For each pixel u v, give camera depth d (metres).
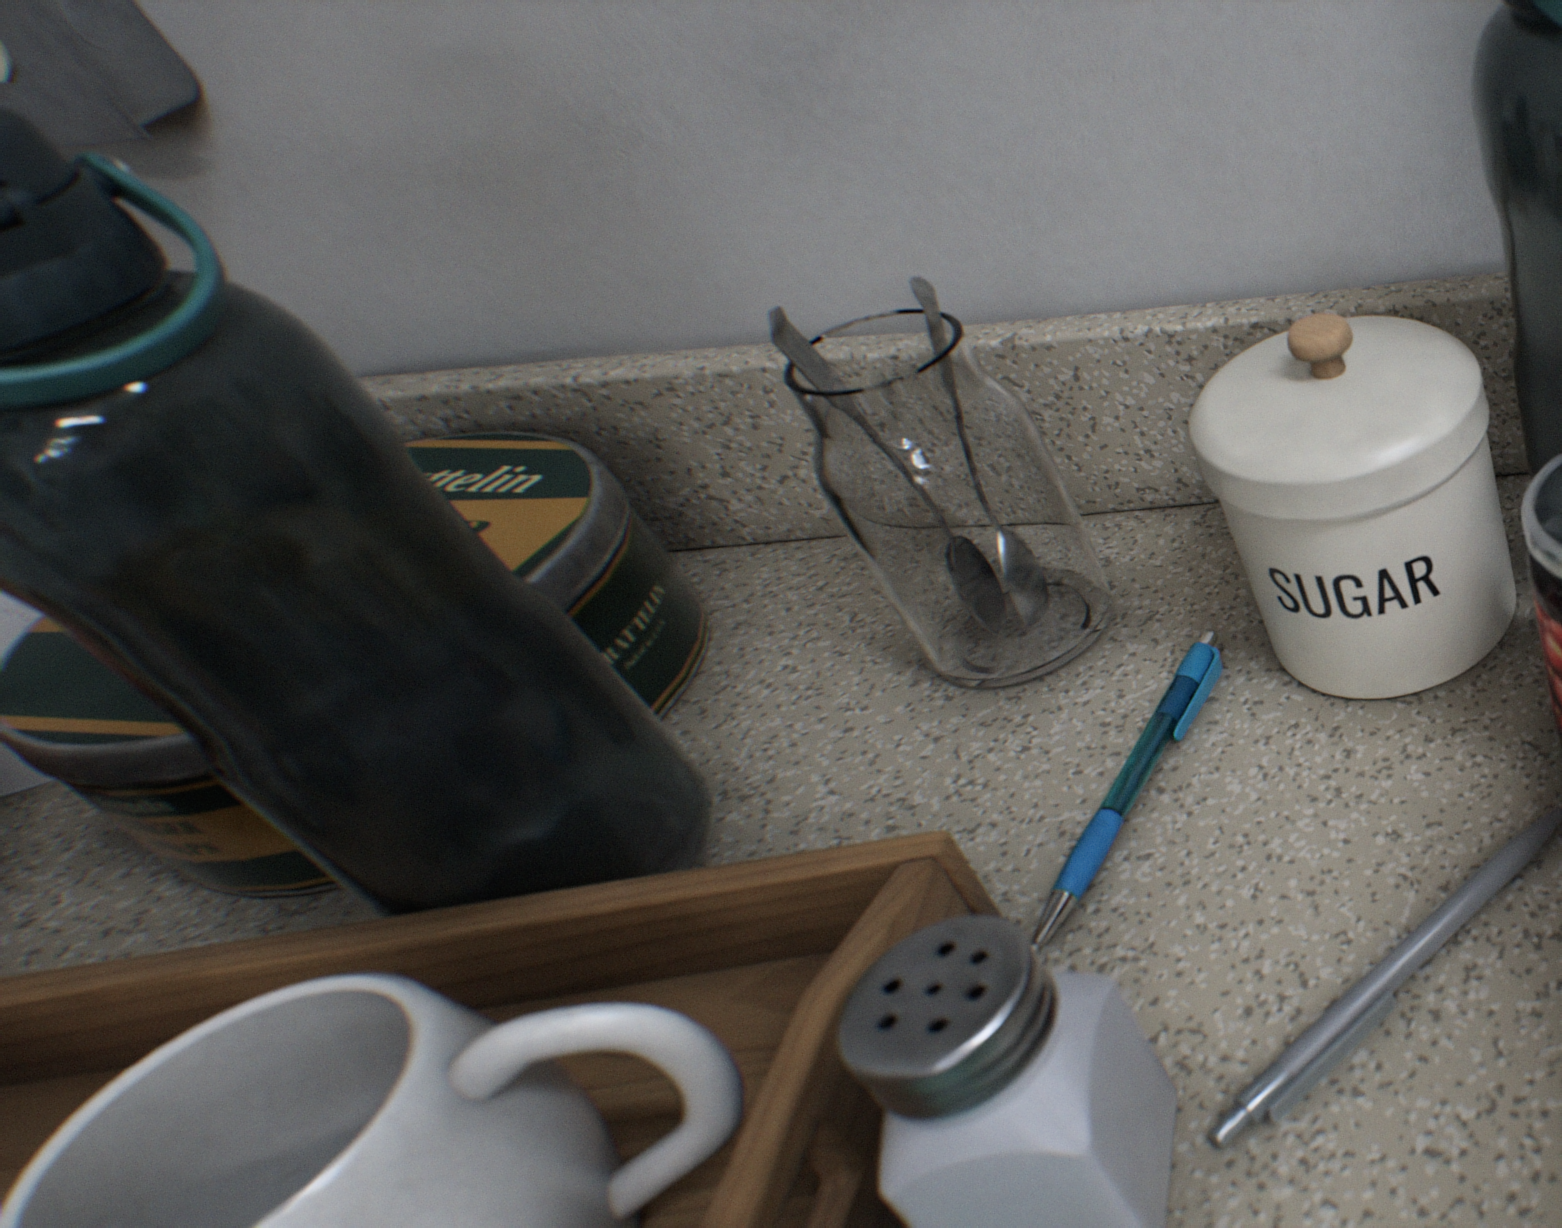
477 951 0.408
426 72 0.518
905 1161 0.304
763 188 0.542
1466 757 0.457
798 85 0.515
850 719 0.516
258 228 0.561
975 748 0.494
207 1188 0.334
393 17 0.506
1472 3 0.487
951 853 0.405
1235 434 0.432
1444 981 0.391
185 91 0.518
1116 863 0.443
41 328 0.318
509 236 0.559
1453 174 0.528
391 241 0.563
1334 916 0.414
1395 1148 0.356
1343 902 0.418
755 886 0.400
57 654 0.480
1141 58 0.503
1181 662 0.501
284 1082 0.339
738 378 0.557
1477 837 0.430
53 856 0.519
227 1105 0.332
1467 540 0.458
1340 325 0.435
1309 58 0.501
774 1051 0.397
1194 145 0.523
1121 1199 0.323
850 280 0.566
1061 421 0.566
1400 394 0.434
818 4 0.496
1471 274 0.556
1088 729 0.494
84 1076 0.429
